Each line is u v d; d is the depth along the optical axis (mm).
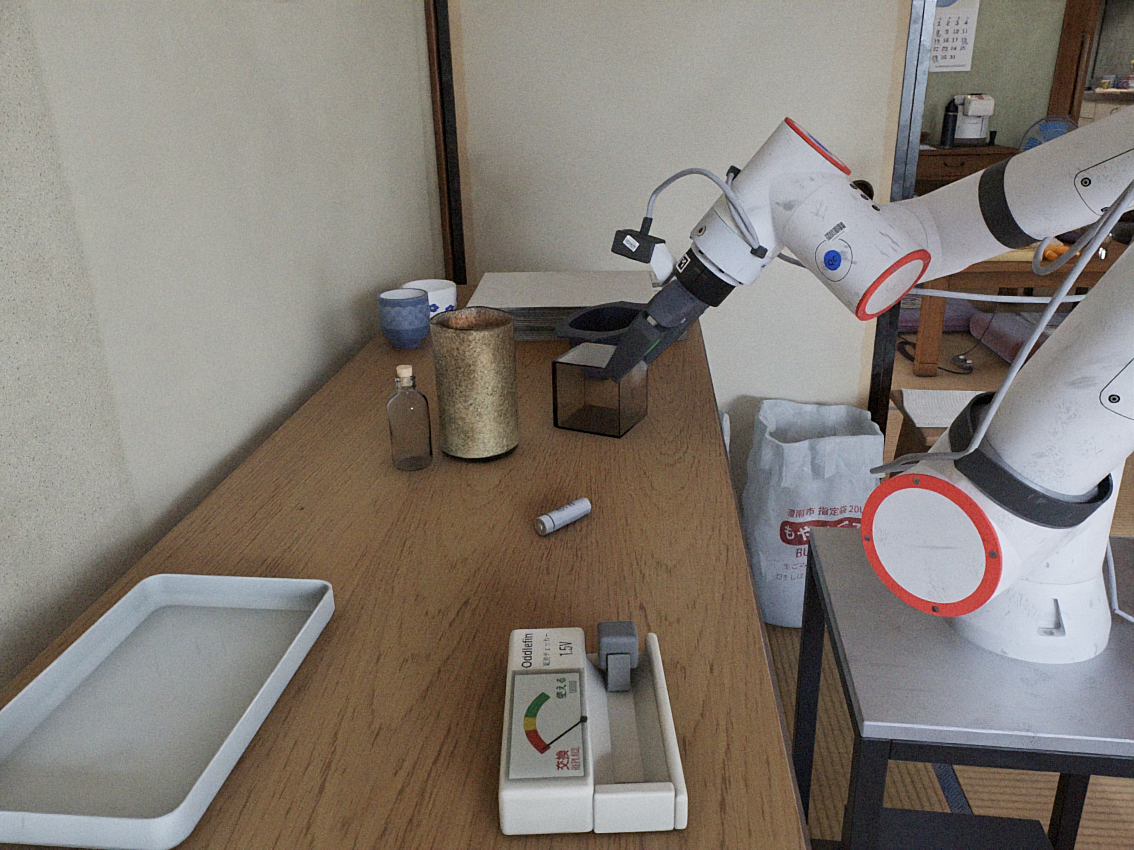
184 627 612
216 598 639
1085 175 690
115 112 754
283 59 1097
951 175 5117
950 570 681
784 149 788
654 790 433
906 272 756
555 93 1837
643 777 466
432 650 586
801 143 779
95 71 727
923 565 698
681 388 1066
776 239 820
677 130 1845
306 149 1170
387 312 1219
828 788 1471
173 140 845
